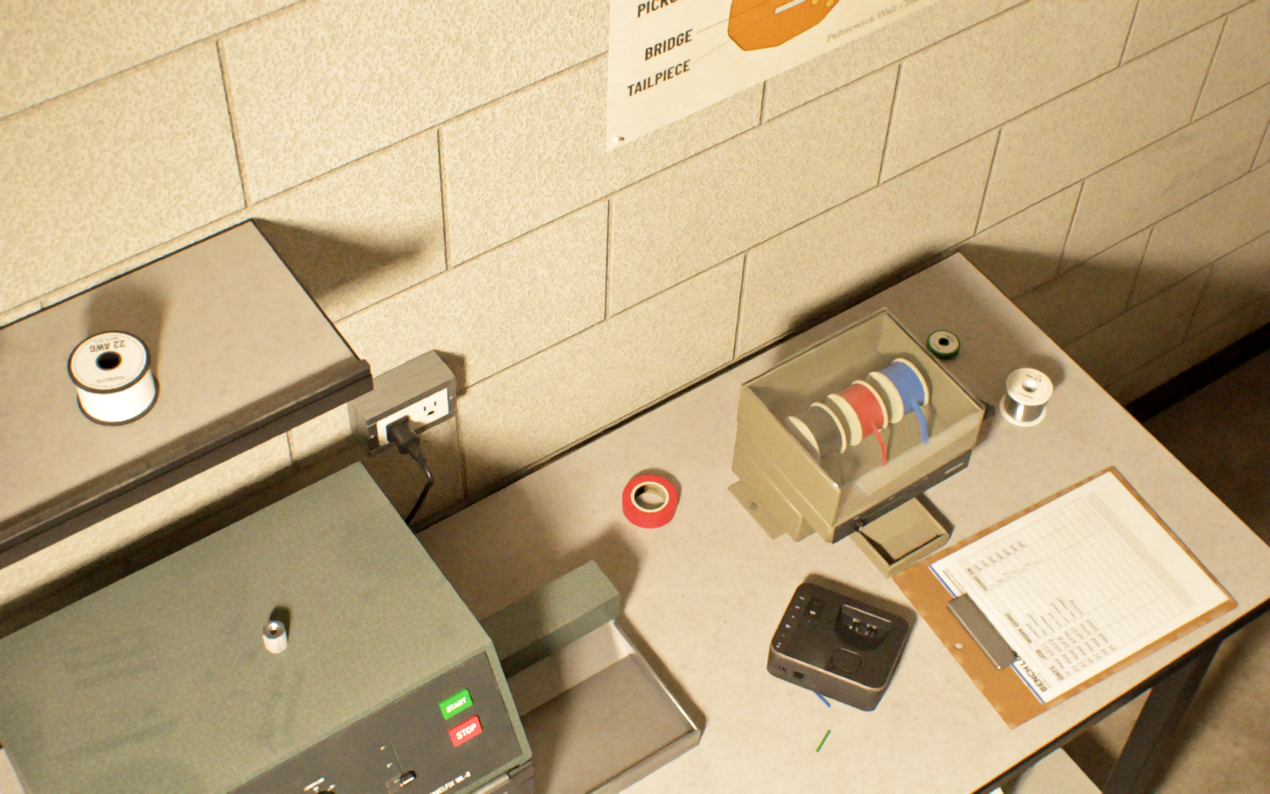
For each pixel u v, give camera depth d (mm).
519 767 1900
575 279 2155
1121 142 2695
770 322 2471
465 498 2335
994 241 2677
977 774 2102
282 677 1813
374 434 2050
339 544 1908
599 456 2355
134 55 1576
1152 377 3371
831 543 2285
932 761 2111
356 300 1957
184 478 1620
